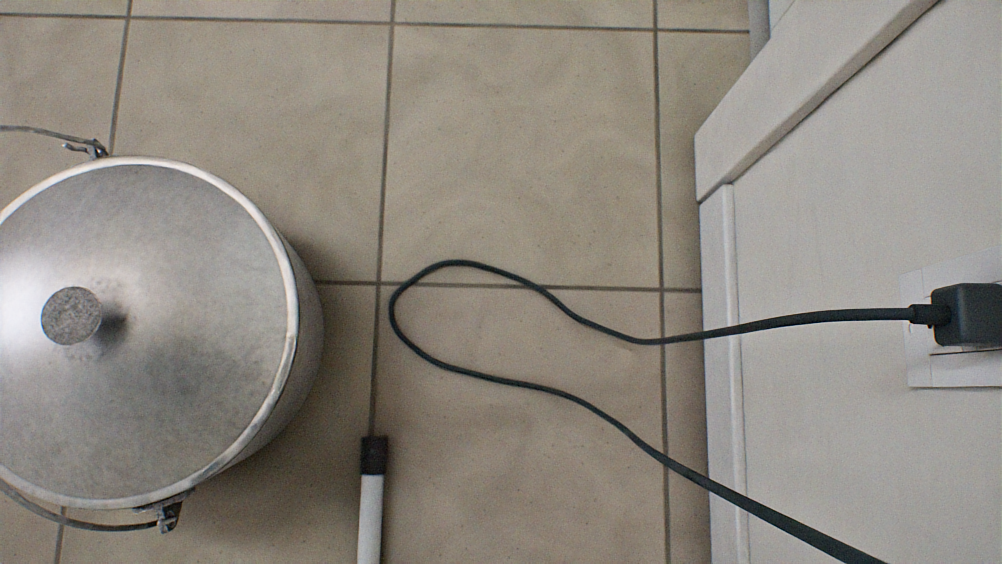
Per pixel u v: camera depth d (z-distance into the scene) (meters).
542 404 0.750
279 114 0.808
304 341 0.623
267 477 0.733
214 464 0.568
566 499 0.732
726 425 0.683
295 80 0.816
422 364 0.757
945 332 0.328
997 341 0.316
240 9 0.832
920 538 0.392
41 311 0.521
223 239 0.586
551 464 0.739
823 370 0.511
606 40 0.831
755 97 0.617
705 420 0.749
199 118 0.806
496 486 0.734
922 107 0.398
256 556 0.718
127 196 0.588
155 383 0.546
